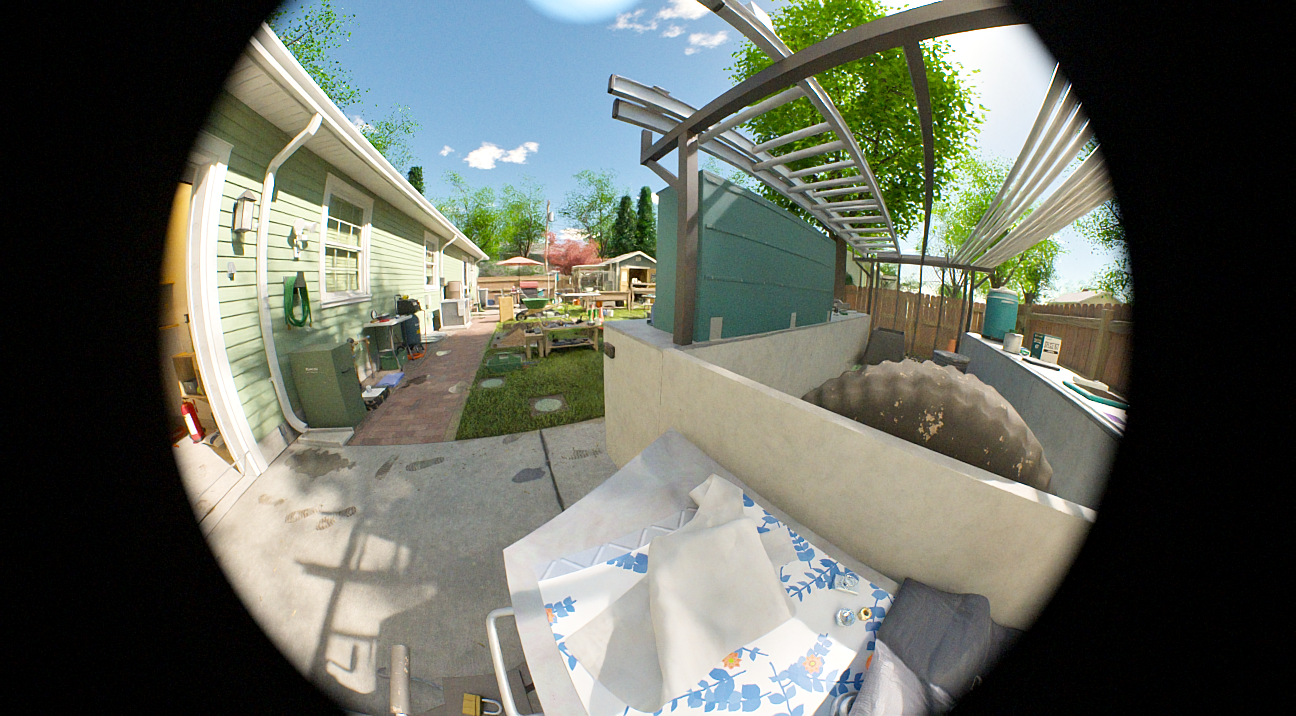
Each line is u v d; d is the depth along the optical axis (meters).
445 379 2.345
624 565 0.203
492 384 2.406
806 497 0.265
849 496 0.208
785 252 0.846
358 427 1.095
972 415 0.107
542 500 1.043
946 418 0.135
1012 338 0.380
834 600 0.112
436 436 1.355
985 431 0.088
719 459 0.435
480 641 0.272
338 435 0.875
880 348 1.578
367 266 1.976
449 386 2.190
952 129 1.334
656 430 0.651
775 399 0.329
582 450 1.517
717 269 0.666
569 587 0.166
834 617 0.092
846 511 0.205
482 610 0.394
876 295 1.992
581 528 0.254
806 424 0.281
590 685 0.061
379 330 2.357
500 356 3.380
